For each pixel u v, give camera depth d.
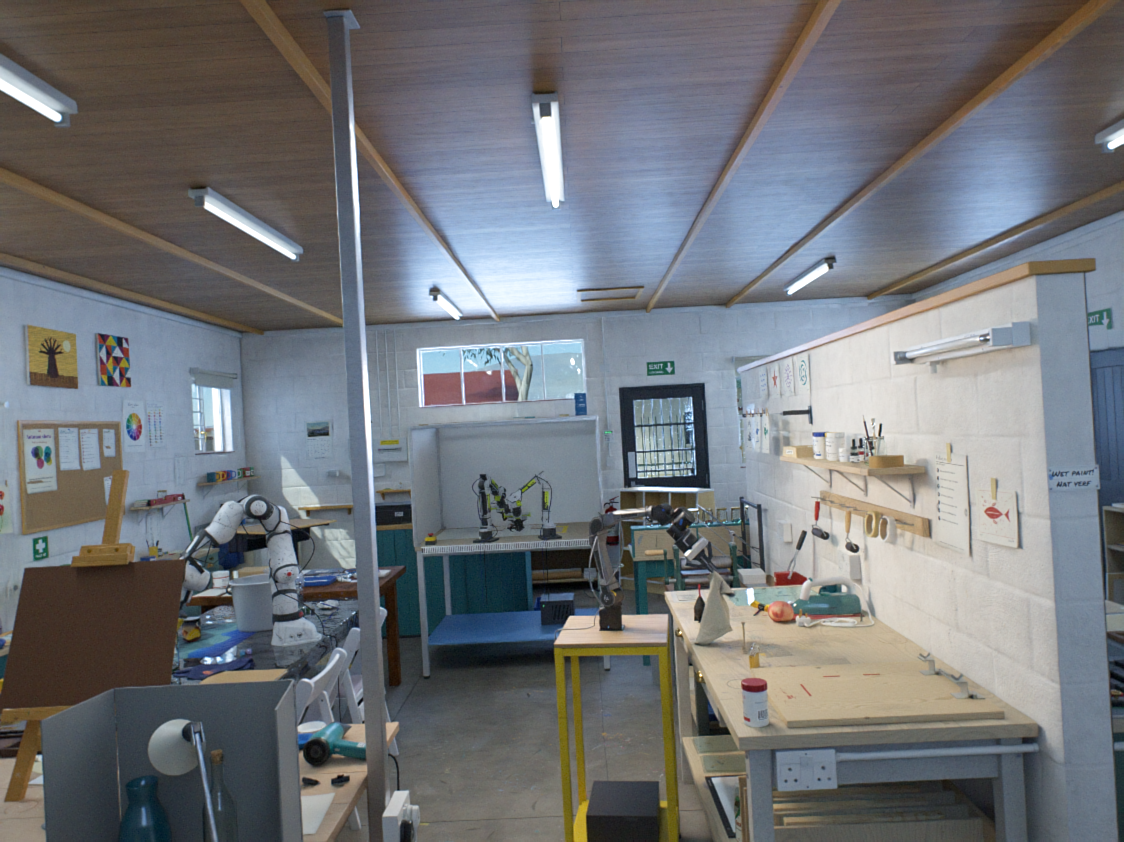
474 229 4.702
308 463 8.493
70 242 4.494
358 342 2.226
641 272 6.341
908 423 2.686
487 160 3.514
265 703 1.832
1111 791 1.907
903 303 8.380
